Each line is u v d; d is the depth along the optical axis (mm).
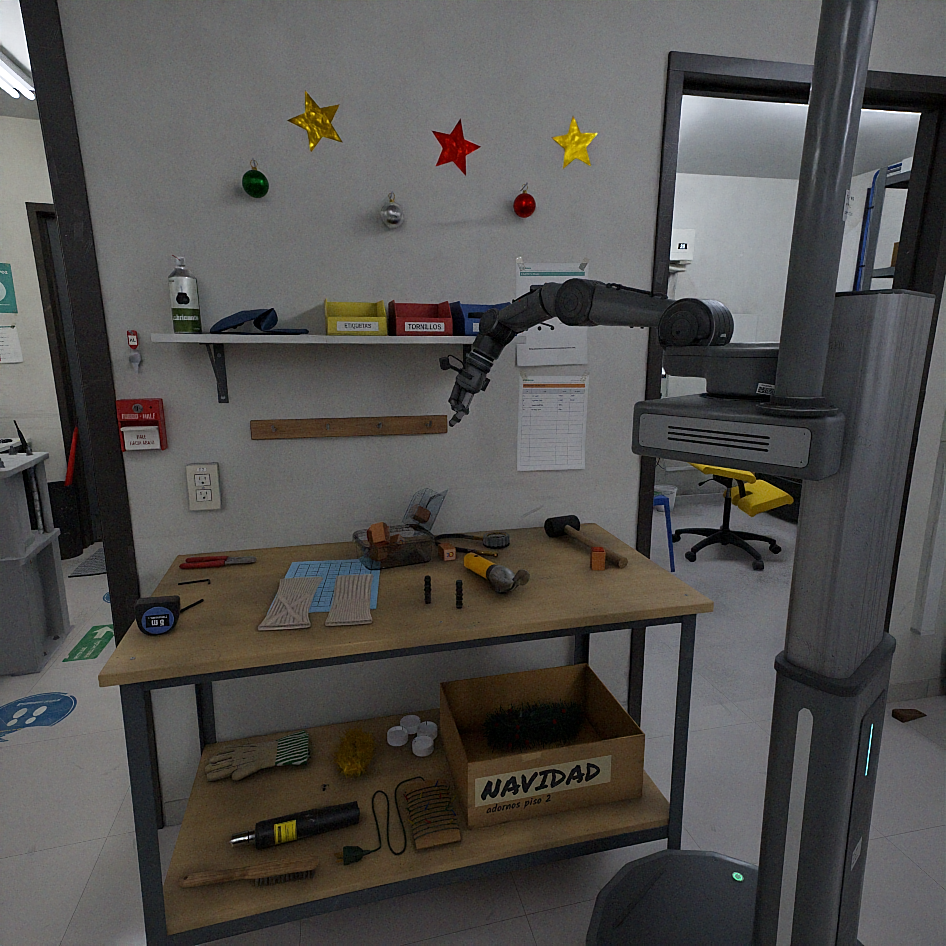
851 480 790
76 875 1624
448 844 1385
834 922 920
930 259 2031
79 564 3788
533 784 1442
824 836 876
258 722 1781
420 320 1458
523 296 1314
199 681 1122
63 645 2802
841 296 769
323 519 1707
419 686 1885
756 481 4038
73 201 1409
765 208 4776
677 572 3650
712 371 948
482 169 1622
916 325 804
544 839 1399
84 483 4056
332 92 1502
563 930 1463
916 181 2069
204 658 1093
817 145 697
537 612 1271
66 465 3955
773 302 4961
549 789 1456
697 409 835
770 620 3041
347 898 1291
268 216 1521
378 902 1532
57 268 3808
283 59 1464
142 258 1475
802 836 893
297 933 1458
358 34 1492
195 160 1461
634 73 1669
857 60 671
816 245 711
